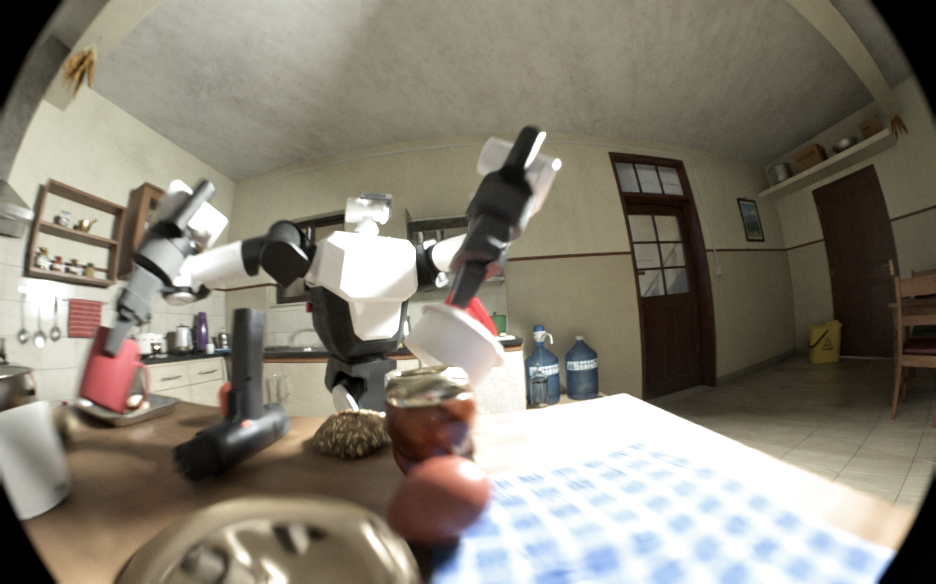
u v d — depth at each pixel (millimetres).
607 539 126
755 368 2256
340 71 1495
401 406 224
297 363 1768
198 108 1307
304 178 2495
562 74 1698
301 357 1770
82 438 134
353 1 968
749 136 1971
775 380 1806
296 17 957
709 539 96
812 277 1963
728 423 1461
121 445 176
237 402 263
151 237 247
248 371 287
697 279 2525
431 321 350
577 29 1253
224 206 2364
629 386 2291
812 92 934
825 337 1594
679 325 2521
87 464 99
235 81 1243
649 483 181
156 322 1474
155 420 297
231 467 215
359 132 2250
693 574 76
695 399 2117
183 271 444
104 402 144
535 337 2143
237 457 223
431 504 143
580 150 2489
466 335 335
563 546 131
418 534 138
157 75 819
